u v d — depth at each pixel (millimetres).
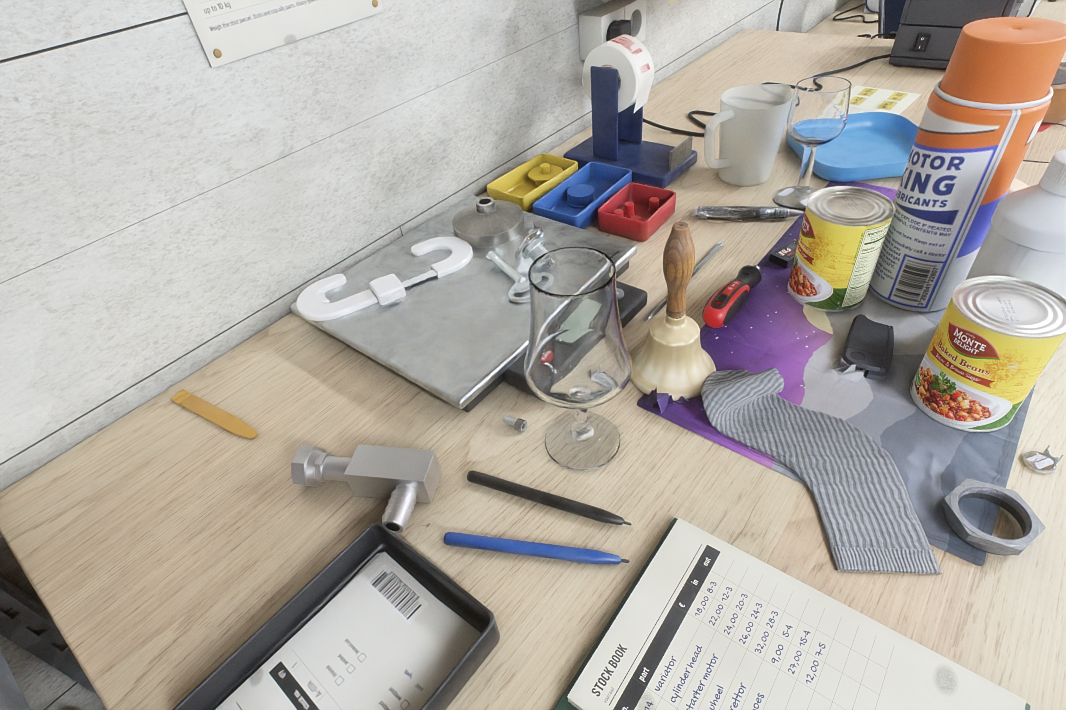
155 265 580
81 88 488
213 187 596
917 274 575
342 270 754
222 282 638
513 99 882
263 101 603
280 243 674
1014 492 427
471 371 551
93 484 540
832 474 465
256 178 626
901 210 562
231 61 565
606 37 933
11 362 519
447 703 367
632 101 826
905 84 1041
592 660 374
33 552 492
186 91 547
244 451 551
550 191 814
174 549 480
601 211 758
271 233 661
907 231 562
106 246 542
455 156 833
